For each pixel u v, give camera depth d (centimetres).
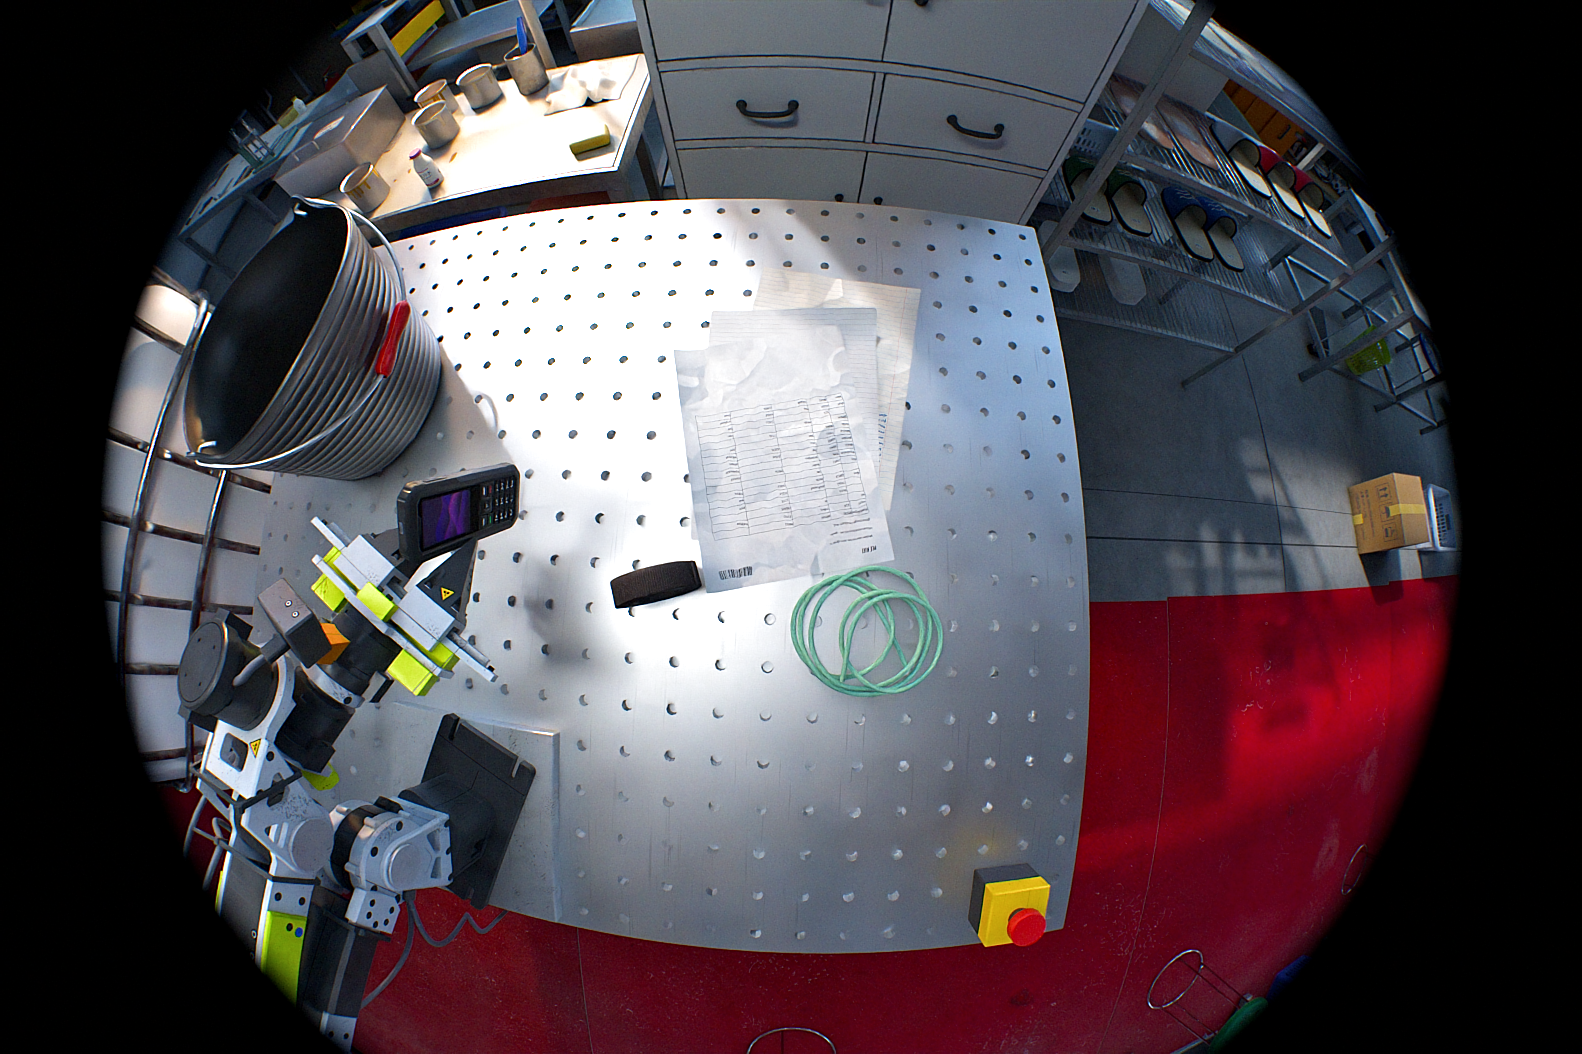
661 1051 103.7
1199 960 103.3
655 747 44.8
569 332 54.0
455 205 75.9
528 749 42.9
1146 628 130.7
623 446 50.9
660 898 41.6
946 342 53.4
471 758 41.7
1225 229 94.1
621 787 44.0
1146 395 146.7
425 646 27.9
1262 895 106.8
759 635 47.0
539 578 48.1
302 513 49.7
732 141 77.8
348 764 43.4
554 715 45.3
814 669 45.3
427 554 29.7
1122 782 121.2
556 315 54.5
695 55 58.8
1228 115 81.9
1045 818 42.9
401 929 109.3
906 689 45.1
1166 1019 97.6
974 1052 102.0
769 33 54.9
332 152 66.8
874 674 46.2
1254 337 109.0
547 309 54.7
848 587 47.9
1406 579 130.8
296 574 48.2
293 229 34.8
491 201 76.9
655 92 65.8
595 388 52.4
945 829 43.0
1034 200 84.9
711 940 40.6
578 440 51.1
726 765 44.5
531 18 69.7
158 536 48.8
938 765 44.3
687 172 85.4
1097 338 151.0
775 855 42.6
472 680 47.1
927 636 46.5
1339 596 130.6
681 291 54.9
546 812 41.7
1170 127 66.9
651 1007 107.9
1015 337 53.7
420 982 104.5
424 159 68.2
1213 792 118.5
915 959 111.6
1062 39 47.3
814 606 47.5
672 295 56.1
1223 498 139.2
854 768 45.3
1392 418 149.8
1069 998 105.1
